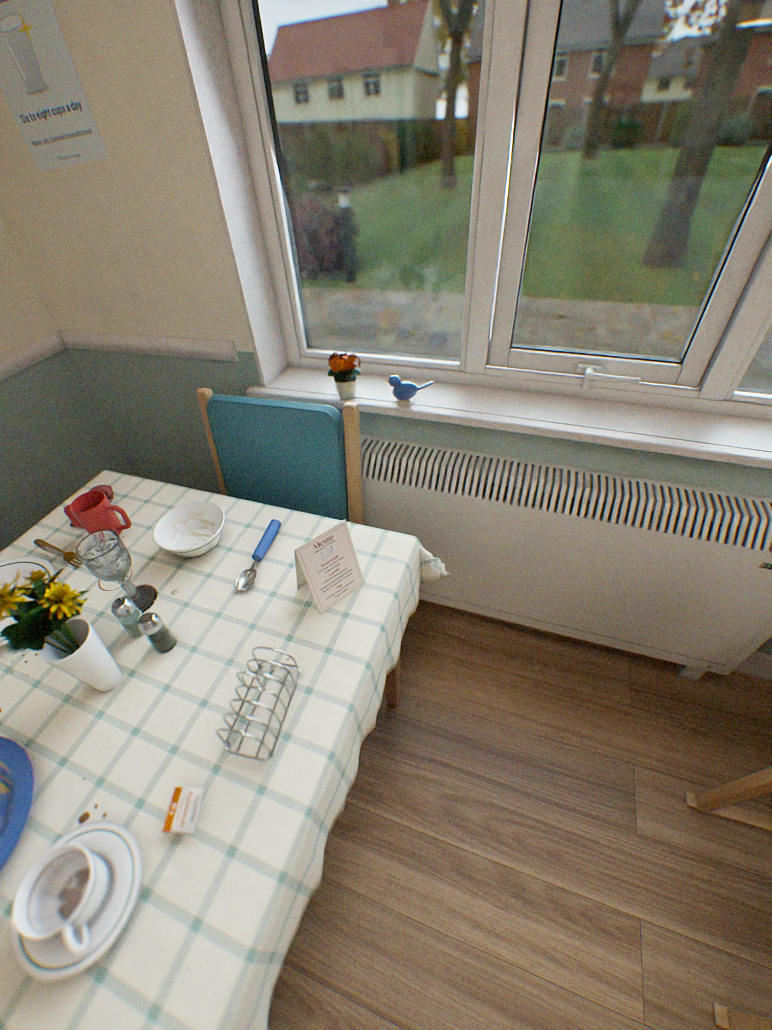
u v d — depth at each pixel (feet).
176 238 3.494
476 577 4.377
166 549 2.763
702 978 2.883
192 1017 1.361
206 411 3.770
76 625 2.121
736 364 3.107
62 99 3.046
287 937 1.775
